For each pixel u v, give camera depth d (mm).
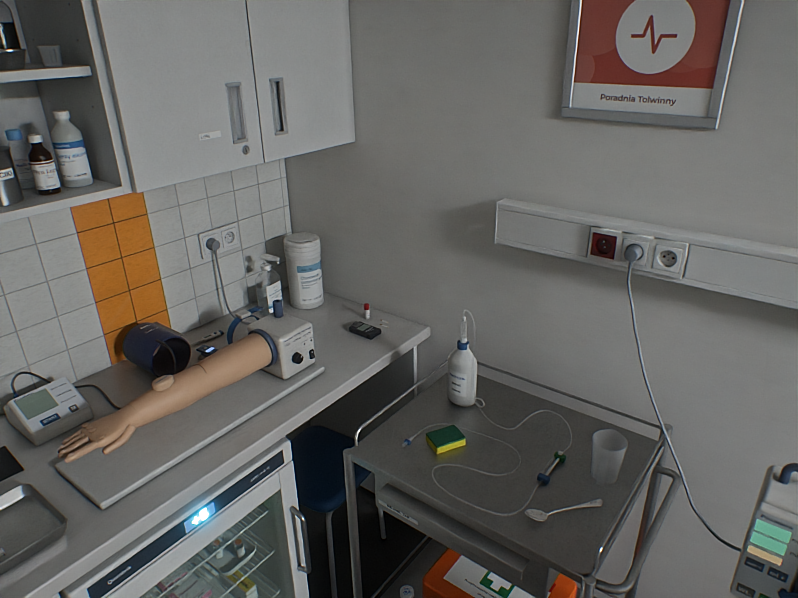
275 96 1530
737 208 1222
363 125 1752
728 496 1457
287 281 2163
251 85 1444
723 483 1453
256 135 1493
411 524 1359
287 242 1909
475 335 1772
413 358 1940
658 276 1321
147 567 1210
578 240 1409
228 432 1403
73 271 1534
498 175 1535
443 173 1638
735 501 1450
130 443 1341
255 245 2001
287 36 1493
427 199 1703
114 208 1579
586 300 1506
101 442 1205
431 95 1574
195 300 1862
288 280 1985
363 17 1619
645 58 1222
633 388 1512
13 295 1433
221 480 1341
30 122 1358
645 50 1217
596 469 1339
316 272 1959
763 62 1109
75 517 1168
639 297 1417
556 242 1446
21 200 1172
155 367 1667
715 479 1462
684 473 1508
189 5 1268
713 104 1173
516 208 1480
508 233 1520
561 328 1580
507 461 1368
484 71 1457
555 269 1529
